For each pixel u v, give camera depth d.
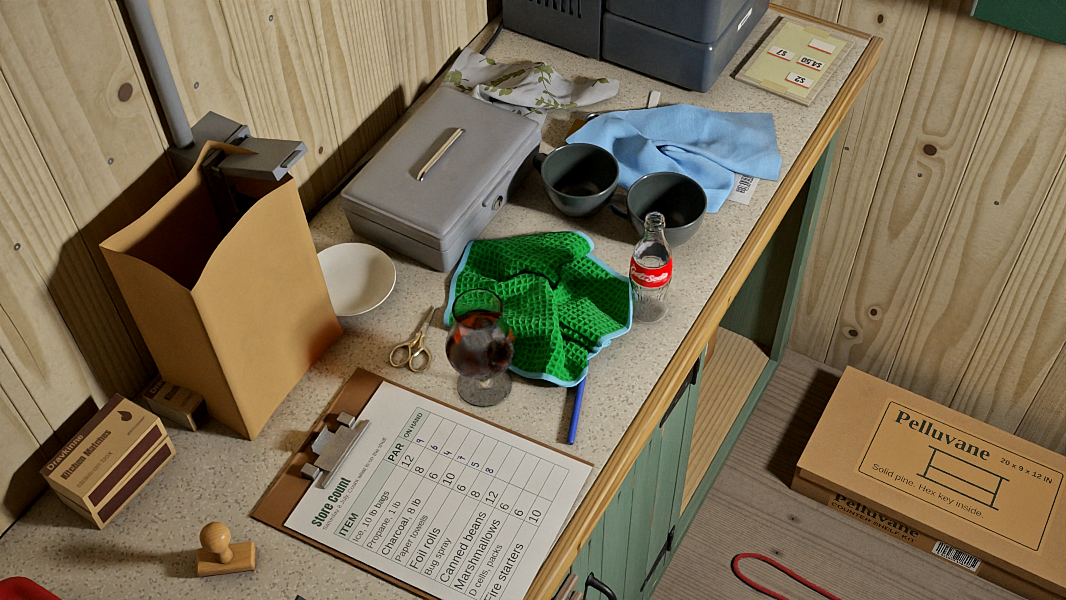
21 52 1.068
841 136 2.065
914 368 2.391
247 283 1.264
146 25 1.164
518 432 1.370
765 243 1.586
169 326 1.271
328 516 1.301
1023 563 2.121
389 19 1.596
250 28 1.343
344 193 1.514
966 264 2.122
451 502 1.308
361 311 1.481
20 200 1.137
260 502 1.320
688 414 1.746
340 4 1.481
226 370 1.266
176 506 1.319
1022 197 1.955
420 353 1.446
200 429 1.383
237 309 1.262
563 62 1.787
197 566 1.253
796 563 2.240
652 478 1.692
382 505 1.308
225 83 1.342
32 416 1.273
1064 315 2.086
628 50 1.729
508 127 1.578
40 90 1.105
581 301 1.473
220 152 1.292
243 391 1.320
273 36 1.386
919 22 1.825
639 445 1.376
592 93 1.716
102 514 1.292
